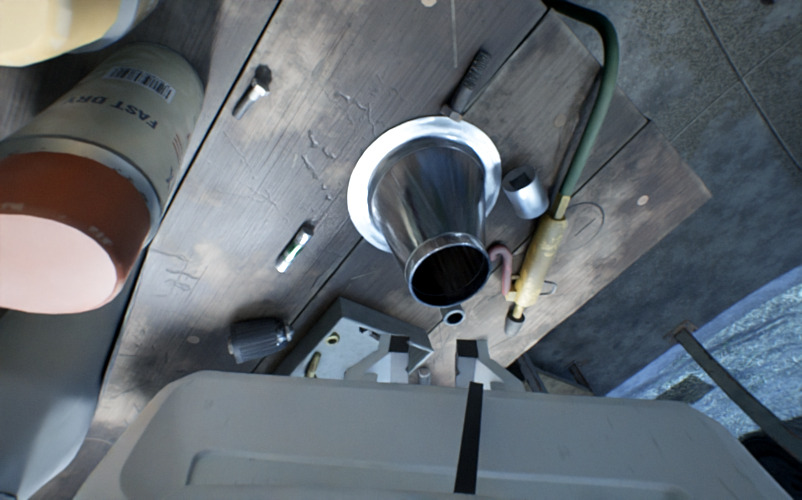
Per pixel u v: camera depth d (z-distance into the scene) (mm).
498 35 345
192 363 509
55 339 260
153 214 203
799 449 2004
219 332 487
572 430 140
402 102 364
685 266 2125
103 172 177
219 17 297
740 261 2201
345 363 568
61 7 117
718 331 2629
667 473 125
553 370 2484
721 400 3362
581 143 408
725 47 1407
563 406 150
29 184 155
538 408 149
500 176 431
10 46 119
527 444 135
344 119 362
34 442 240
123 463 118
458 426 141
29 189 153
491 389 170
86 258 162
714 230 1995
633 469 126
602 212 497
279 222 412
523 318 558
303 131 361
